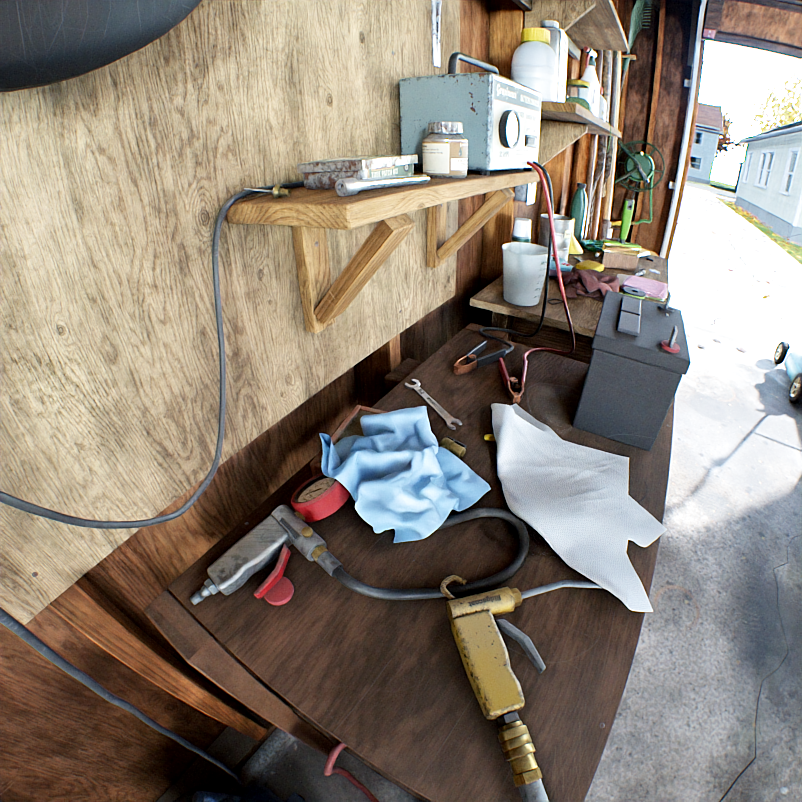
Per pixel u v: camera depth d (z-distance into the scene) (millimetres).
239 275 382
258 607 364
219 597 370
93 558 322
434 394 647
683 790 628
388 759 253
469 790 230
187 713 640
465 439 559
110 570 441
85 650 421
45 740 367
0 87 117
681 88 1937
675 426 1764
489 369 703
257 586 383
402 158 372
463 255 1033
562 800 215
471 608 338
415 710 286
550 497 457
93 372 284
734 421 1771
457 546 421
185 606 360
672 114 2077
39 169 193
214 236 323
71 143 203
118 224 260
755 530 1232
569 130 813
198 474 417
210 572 370
